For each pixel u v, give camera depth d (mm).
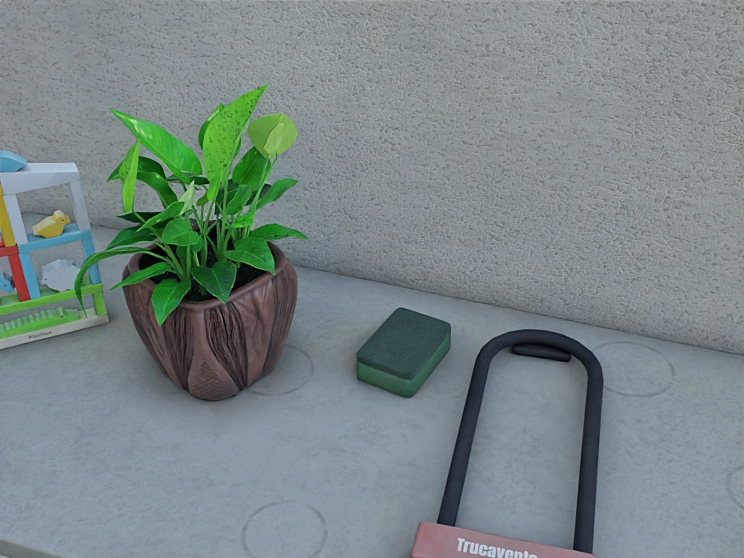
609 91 907
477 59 933
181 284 874
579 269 1022
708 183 923
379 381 965
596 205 975
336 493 860
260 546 814
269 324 926
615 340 1031
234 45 1017
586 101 919
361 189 1061
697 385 973
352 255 1116
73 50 1092
